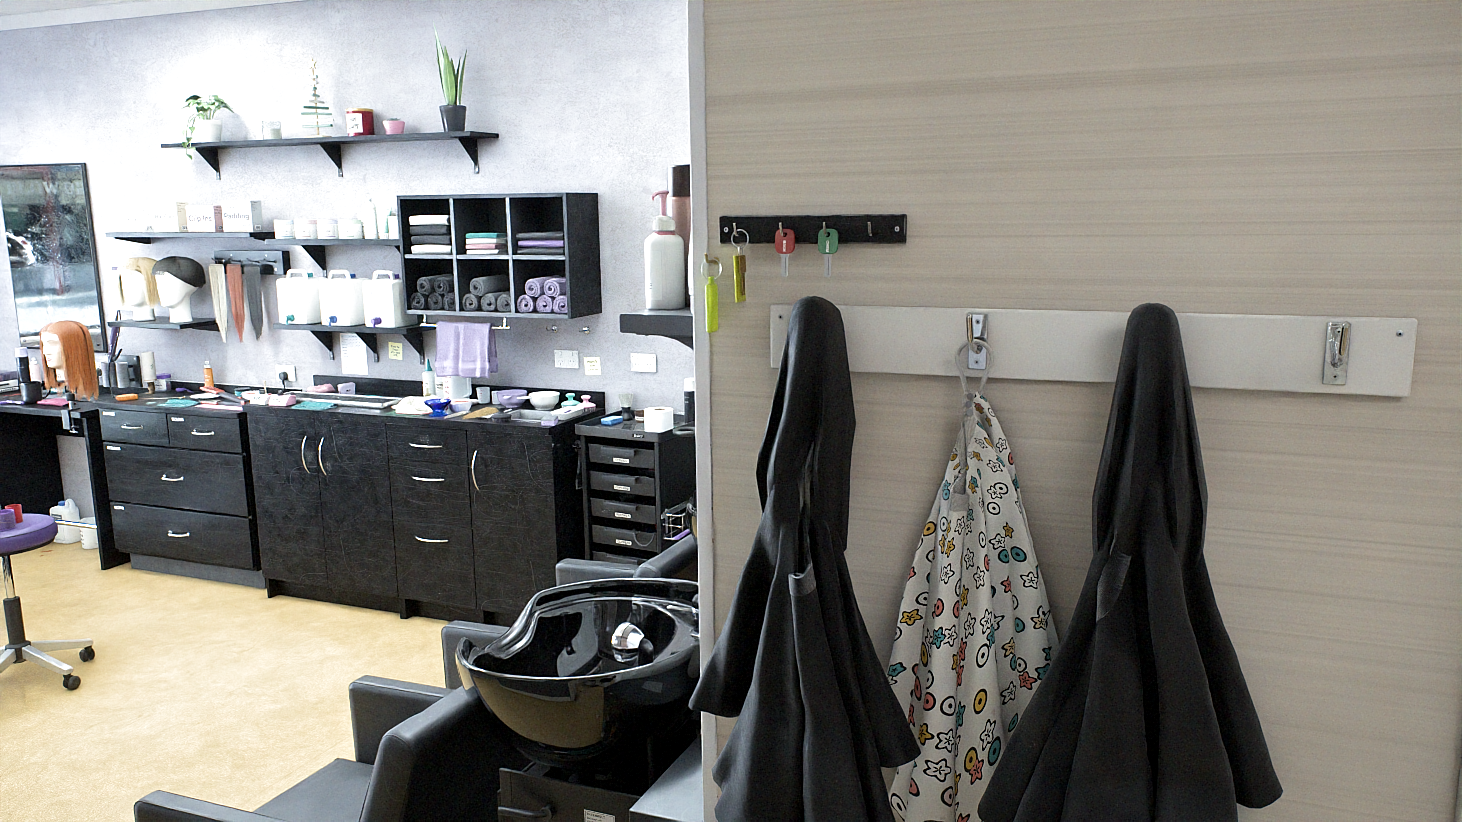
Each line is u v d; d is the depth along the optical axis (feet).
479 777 7.436
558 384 15.658
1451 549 3.826
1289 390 3.889
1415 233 3.702
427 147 15.791
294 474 15.953
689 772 5.891
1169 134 3.931
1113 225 4.055
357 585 15.870
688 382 14.484
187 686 13.625
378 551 15.609
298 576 16.276
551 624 7.486
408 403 15.114
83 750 12.052
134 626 15.618
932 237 4.312
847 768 4.265
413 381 16.544
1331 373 3.820
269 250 17.186
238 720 12.698
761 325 4.649
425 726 6.674
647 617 7.565
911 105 4.254
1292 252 3.850
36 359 19.685
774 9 4.391
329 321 15.873
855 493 4.621
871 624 4.698
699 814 5.486
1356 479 3.899
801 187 4.477
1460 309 3.692
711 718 5.076
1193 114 3.891
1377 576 3.928
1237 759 4.045
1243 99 3.824
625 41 14.352
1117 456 3.912
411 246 15.405
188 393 18.109
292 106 16.569
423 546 15.285
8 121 18.895
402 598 15.679
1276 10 3.741
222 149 17.227
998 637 4.412
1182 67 3.878
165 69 17.377
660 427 13.990
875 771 4.254
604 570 11.730
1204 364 3.978
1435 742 3.952
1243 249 3.906
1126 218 4.034
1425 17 3.588
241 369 17.885
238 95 16.920
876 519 4.606
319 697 13.262
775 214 4.539
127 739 12.285
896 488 4.549
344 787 8.603
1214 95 3.856
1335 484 3.927
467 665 6.304
